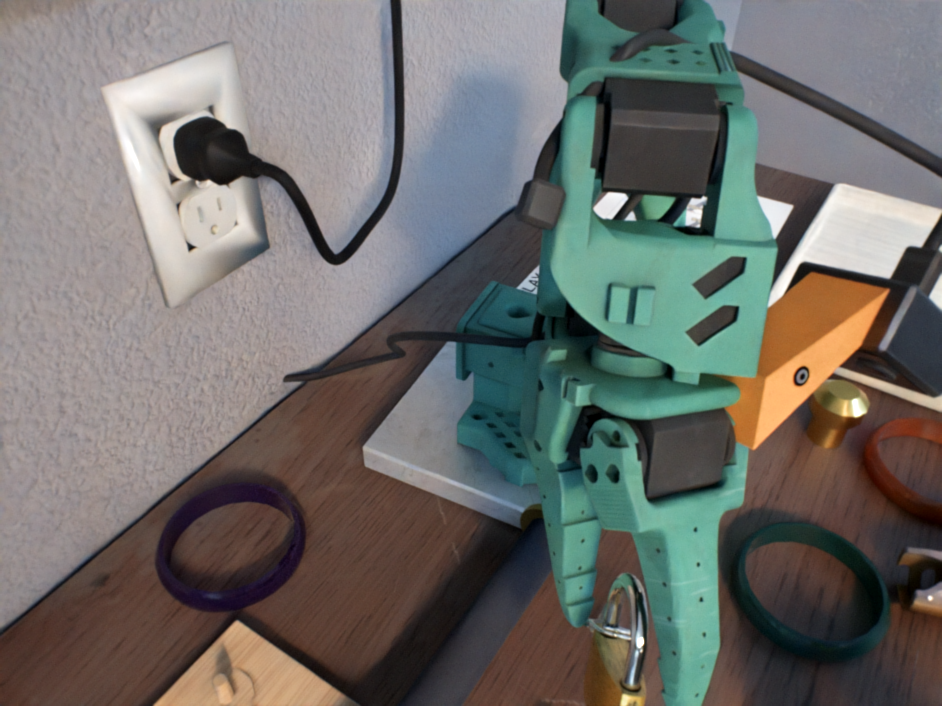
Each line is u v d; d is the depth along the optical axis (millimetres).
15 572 383
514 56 614
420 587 397
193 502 436
